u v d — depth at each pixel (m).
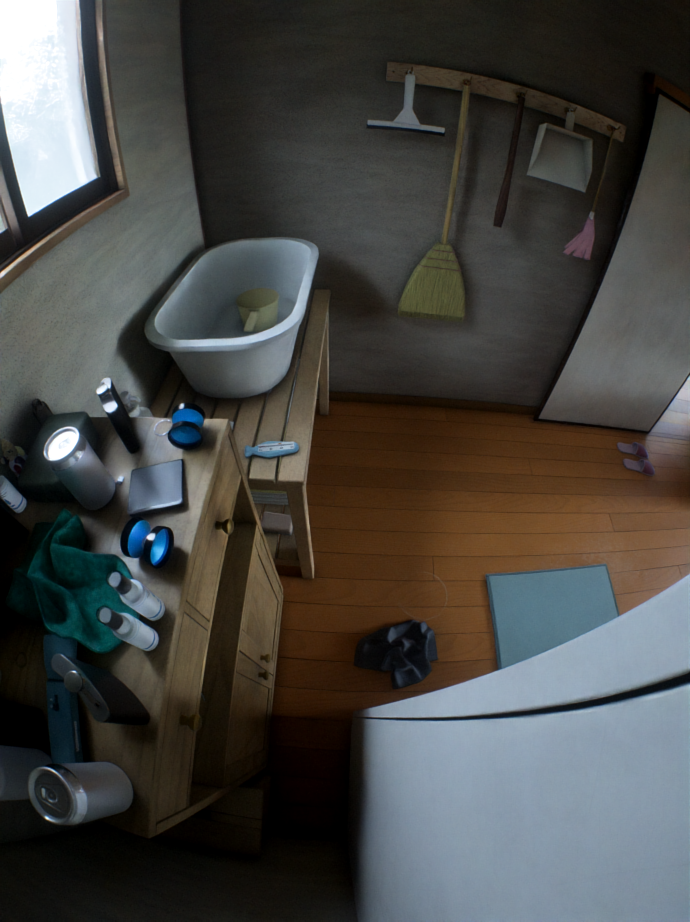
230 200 1.156
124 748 0.315
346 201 1.165
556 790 0.068
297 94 0.844
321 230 1.260
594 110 0.726
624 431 1.912
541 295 1.391
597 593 1.331
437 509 1.589
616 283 1.226
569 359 1.579
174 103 0.762
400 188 1.112
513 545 1.486
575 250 1.148
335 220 1.226
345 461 1.731
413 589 1.377
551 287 1.352
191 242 1.161
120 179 0.663
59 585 0.421
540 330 1.531
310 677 1.175
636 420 1.841
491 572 1.415
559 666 0.087
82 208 0.587
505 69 0.697
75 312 0.644
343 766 0.988
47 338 0.572
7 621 0.373
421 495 1.630
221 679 0.658
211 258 1.158
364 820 0.457
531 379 1.763
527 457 1.772
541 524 1.545
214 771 0.542
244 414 0.986
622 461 1.776
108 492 0.504
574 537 1.503
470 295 1.439
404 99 0.805
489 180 1.045
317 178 1.096
